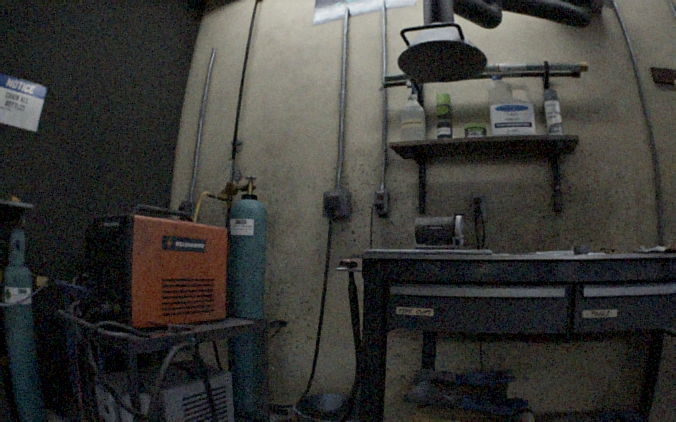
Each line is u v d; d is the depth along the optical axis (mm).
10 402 1143
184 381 1242
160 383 922
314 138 1963
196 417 1225
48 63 1392
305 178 1963
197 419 1230
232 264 1702
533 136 1313
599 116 1407
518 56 1573
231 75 2261
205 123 2306
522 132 1375
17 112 1265
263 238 1760
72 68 1553
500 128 1412
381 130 1820
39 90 1372
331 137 1924
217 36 2376
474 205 1568
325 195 1836
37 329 1404
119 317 1063
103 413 1063
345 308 1817
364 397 915
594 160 1413
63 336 1558
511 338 1504
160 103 2226
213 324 1415
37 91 1361
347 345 1797
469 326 838
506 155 1578
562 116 1481
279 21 2155
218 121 2258
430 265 887
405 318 899
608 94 1388
